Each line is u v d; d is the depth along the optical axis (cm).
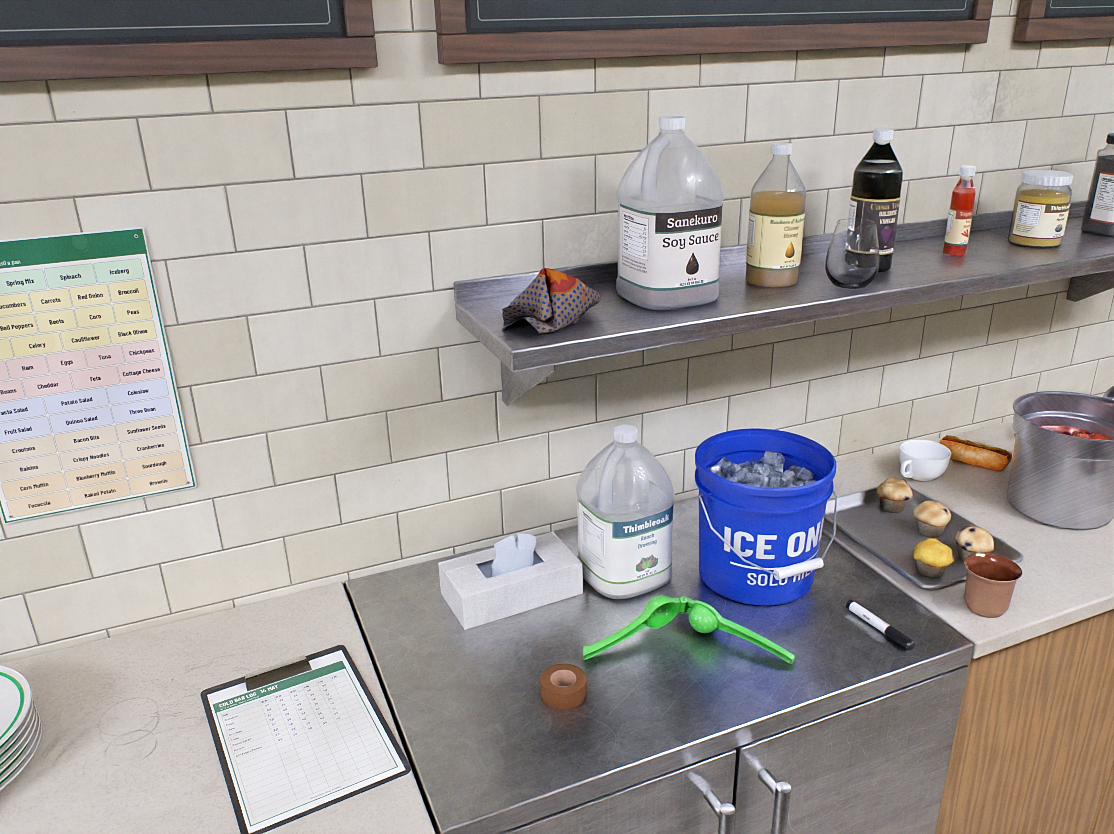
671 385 181.2
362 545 166.6
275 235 140.5
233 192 135.8
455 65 141.9
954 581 159.8
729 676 141.4
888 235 164.7
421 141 144.2
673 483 190.8
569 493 181.0
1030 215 180.6
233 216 137.0
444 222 150.4
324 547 163.6
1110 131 203.9
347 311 149.4
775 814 134.1
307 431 154.2
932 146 185.3
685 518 185.7
